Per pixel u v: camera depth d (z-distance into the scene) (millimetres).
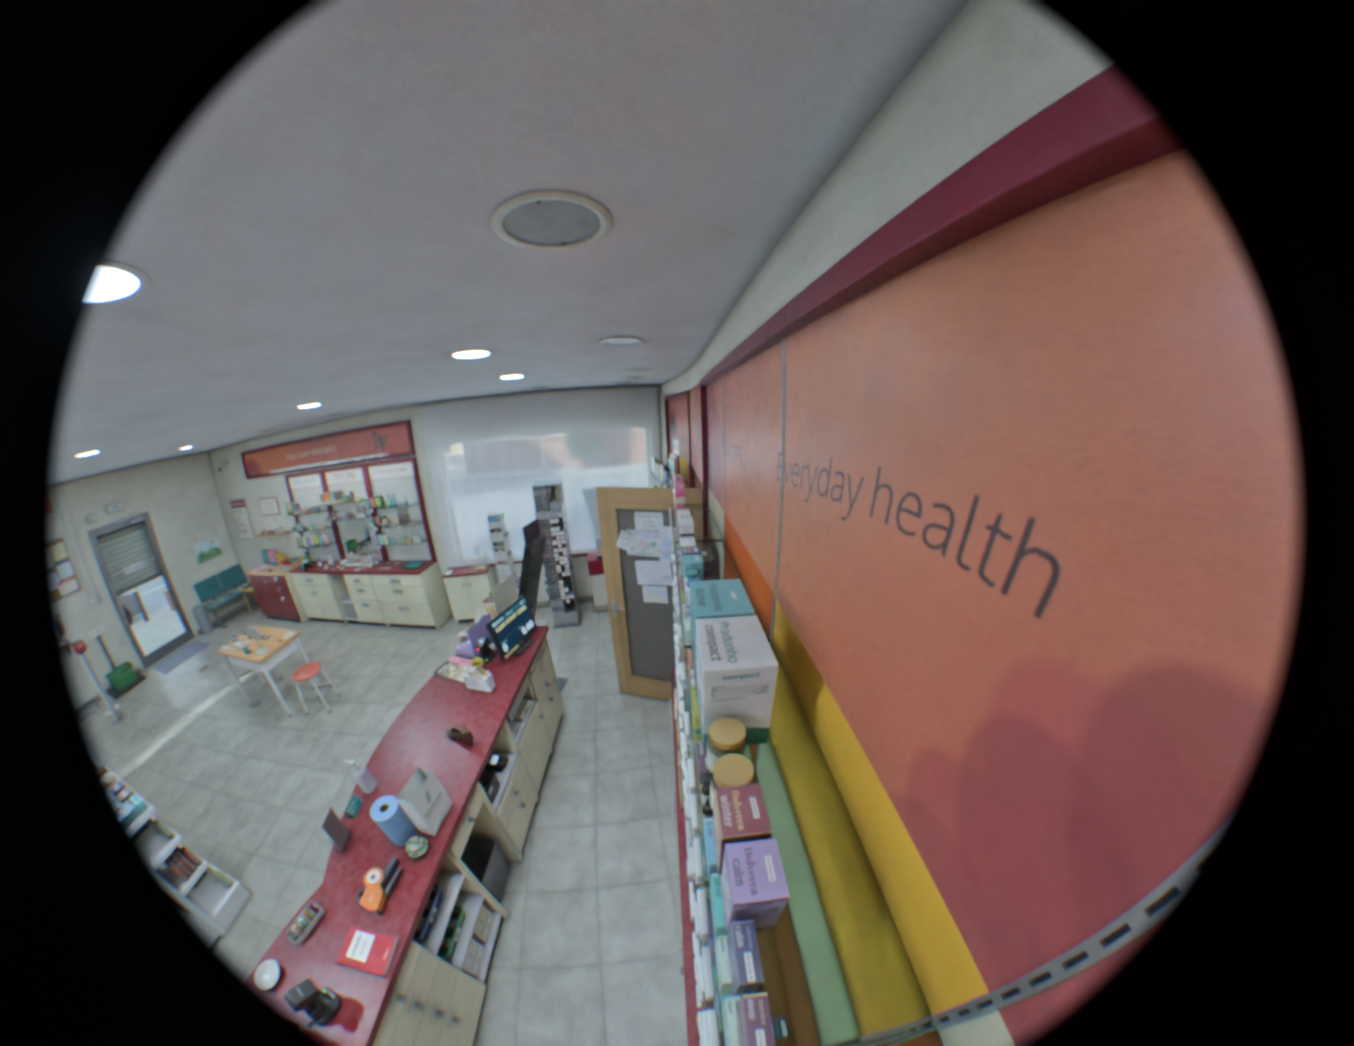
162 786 1217
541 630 2734
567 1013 936
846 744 512
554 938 1309
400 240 498
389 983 529
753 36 194
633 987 1090
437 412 3921
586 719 3022
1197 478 91
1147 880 71
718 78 253
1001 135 149
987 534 260
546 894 1554
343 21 97
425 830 1107
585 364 2463
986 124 156
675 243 694
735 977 241
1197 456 90
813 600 676
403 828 1041
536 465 4424
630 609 3046
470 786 1382
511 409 4156
